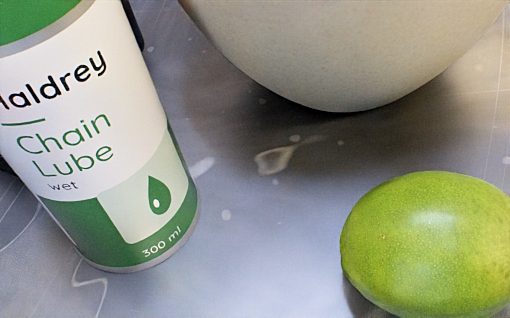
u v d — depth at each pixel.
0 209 0.290
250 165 0.282
